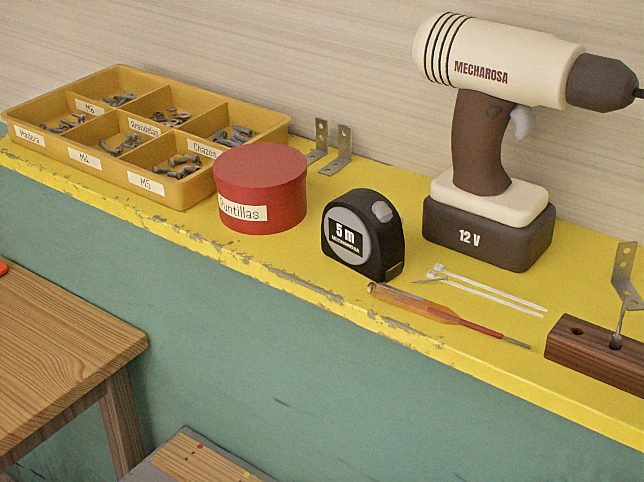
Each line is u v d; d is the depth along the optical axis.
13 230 1.475
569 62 0.608
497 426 0.961
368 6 0.799
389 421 1.079
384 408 1.072
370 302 0.679
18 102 1.265
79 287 1.425
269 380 1.204
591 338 0.600
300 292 0.709
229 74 0.958
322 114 0.900
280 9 0.867
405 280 0.703
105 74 1.010
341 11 0.821
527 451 0.951
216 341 1.241
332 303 0.690
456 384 0.970
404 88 0.818
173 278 1.232
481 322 0.655
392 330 0.661
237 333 1.197
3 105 1.296
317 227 0.773
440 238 0.736
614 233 0.752
